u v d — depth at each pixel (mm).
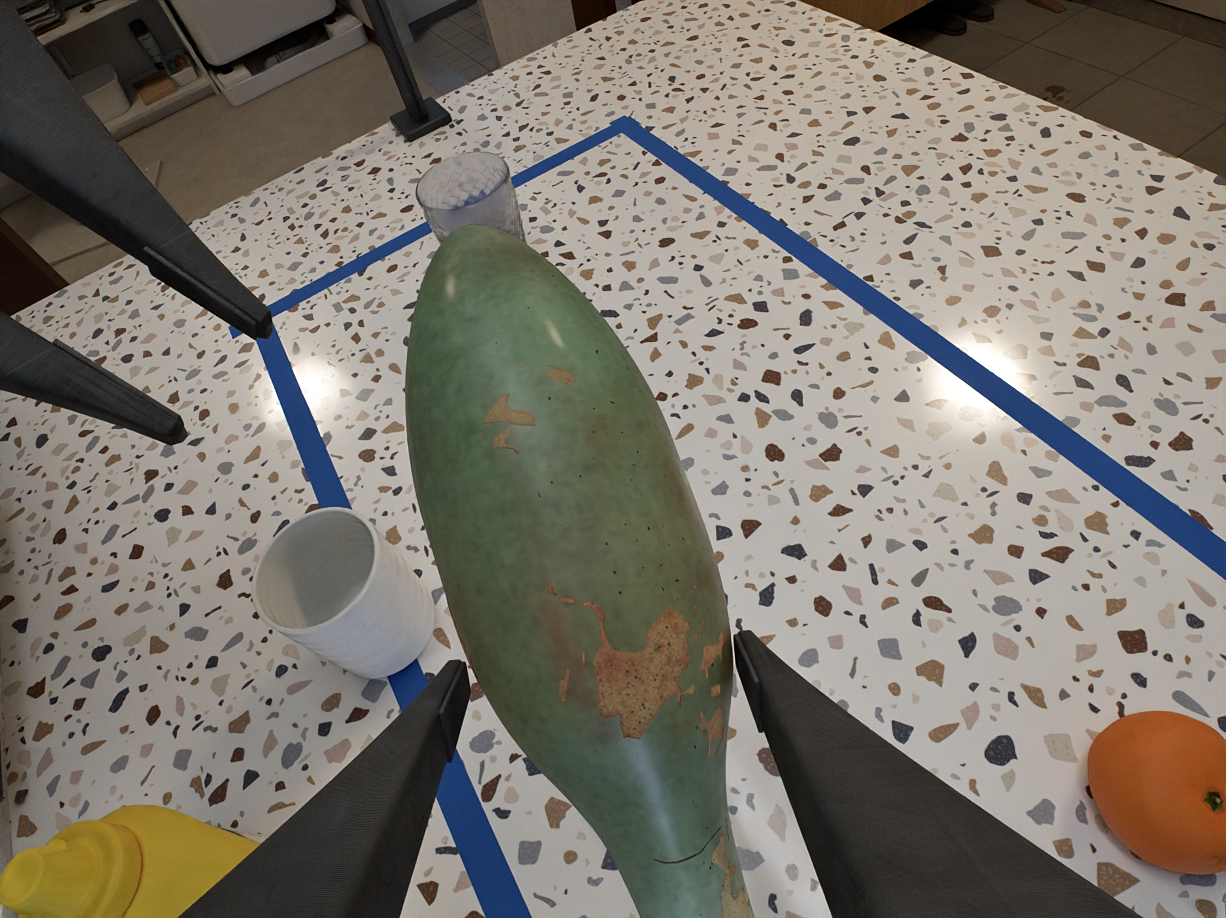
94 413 128
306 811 116
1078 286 514
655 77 795
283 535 394
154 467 581
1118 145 595
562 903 349
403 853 116
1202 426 432
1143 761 299
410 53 2680
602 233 649
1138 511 409
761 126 703
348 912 95
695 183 667
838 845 97
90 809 421
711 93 755
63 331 723
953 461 451
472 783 391
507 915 350
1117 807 302
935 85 692
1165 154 578
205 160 2497
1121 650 368
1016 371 481
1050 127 624
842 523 441
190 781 420
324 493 531
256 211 787
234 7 2523
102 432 619
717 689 152
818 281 565
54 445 621
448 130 811
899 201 602
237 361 640
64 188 128
